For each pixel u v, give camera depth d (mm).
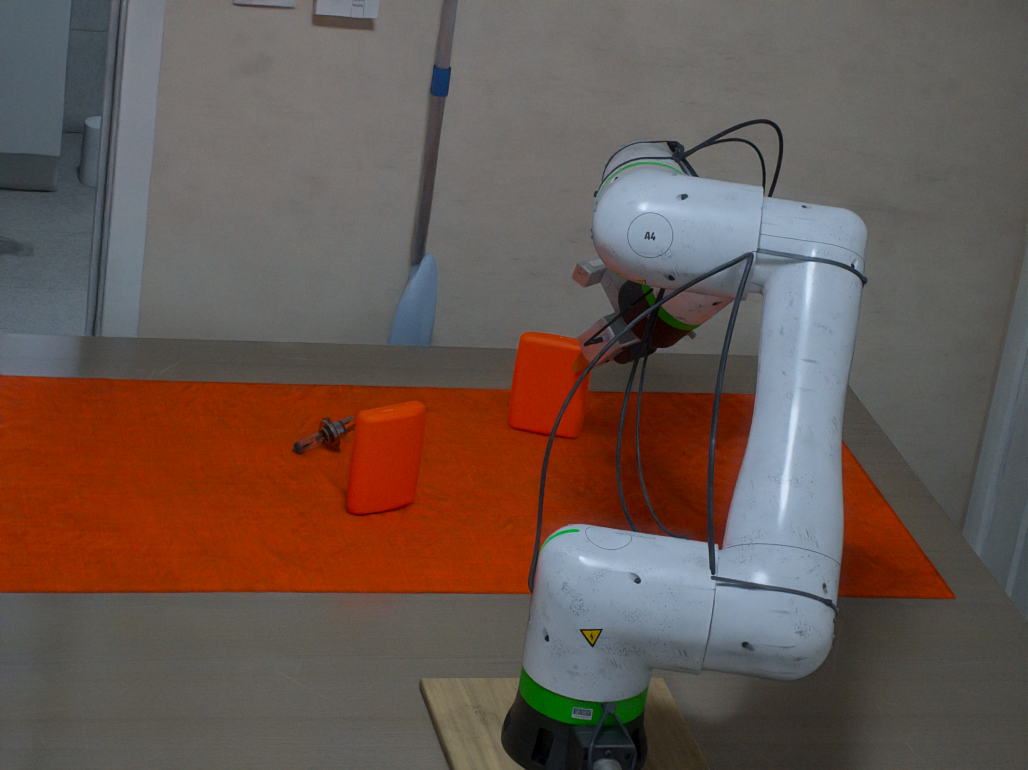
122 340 3858
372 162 4049
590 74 4056
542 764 2975
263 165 4019
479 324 4192
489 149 4076
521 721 2991
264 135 4000
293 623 3224
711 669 2944
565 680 2935
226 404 3717
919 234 4270
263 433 3654
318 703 3074
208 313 4101
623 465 3708
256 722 3023
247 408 3715
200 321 4104
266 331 4130
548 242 4157
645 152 3402
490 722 3060
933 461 4447
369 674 3144
